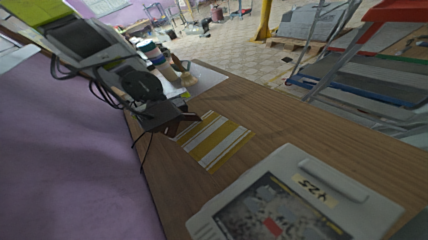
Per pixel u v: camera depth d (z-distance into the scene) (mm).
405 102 695
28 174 157
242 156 278
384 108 548
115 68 184
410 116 504
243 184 155
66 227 147
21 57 210
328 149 243
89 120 327
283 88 1316
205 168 282
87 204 181
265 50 1879
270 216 130
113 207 205
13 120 191
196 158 303
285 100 342
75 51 155
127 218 209
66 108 296
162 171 306
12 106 205
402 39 1091
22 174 153
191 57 2426
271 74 1504
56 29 146
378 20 274
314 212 124
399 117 512
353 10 1232
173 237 221
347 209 120
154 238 218
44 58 390
